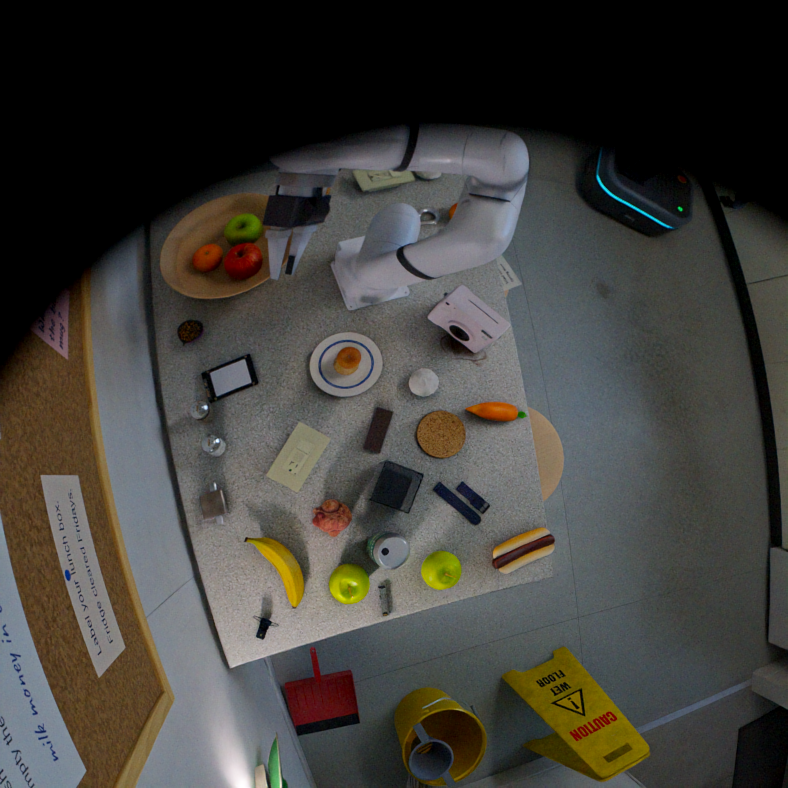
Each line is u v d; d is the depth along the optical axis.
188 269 0.590
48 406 0.277
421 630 1.835
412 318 0.801
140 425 0.604
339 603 0.974
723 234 1.506
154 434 0.687
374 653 1.806
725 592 2.274
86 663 0.338
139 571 0.549
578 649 2.090
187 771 0.563
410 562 0.992
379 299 0.747
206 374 0.712
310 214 0.384
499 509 1.012
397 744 1.966
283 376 0.771
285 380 0.776
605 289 1.536
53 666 0.279
